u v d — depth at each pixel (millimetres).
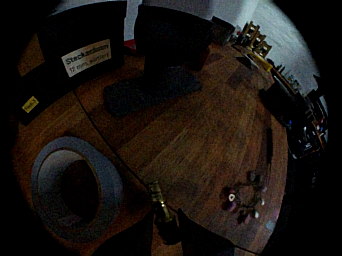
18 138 84
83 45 123
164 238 64
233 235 95
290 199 589
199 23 67
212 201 124
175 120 179
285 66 1274
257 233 93
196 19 65
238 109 237
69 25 77
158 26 78
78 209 83
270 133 216
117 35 156
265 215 113
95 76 190
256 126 225
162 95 182
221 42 533
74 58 126
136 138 151
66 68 126
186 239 52
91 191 101
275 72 1267
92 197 98
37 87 95
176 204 116
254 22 1226
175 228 71
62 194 85
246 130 207
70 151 84
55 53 91
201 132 178
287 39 891
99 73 193
